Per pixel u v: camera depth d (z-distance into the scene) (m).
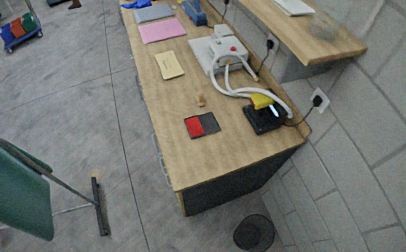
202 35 1.361
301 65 0.611
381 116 0.532
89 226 1.554
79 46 2.805
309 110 0.878
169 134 0.962
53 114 2.154
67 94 2.305
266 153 0.907
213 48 1.113
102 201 1.669
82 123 2.083
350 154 0.700
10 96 2.335
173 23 1.421
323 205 0.923
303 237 1.162
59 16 3.403
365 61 0.536
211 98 1.069
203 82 1.127
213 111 1.027
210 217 1.609
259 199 1.674
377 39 0.469
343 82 0.649
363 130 0.616
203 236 1.531
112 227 1.559
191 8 1.477
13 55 2.837
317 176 0.930
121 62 2.563
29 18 2.750
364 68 0.548
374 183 0.606
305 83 0.852
